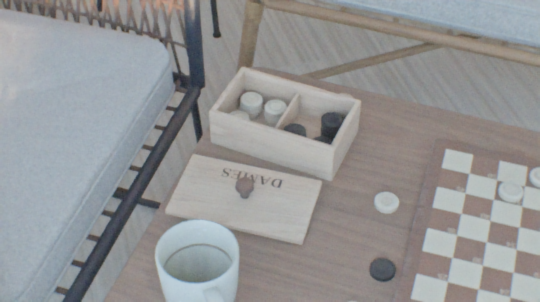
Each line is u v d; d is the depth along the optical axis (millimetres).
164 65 1162
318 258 941
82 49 1174
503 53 1306
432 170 1023
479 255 926
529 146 1074
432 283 898
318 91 1068
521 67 1861
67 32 1204
